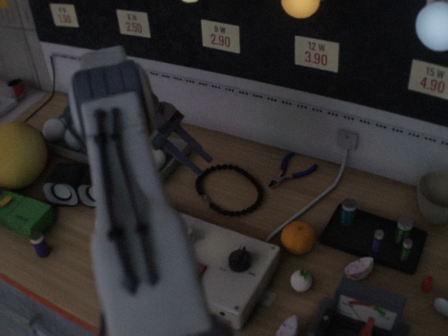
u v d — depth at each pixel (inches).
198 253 31.98
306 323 29.55
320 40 34.10
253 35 36.67
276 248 31.81
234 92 41.21
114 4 41.36
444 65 30.39
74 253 35.27
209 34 38.59
